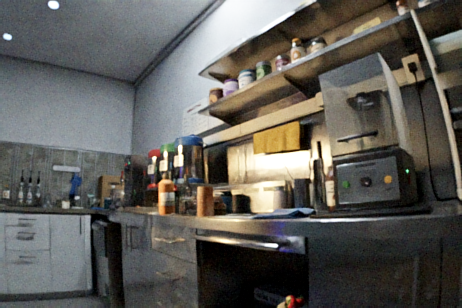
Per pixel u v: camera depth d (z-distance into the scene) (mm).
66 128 2869
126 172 2422
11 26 1948
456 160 473
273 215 693
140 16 2203
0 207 1671
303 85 1255
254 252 1131
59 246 1968
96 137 3120
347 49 908
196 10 2186
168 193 1231
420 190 804
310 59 1004
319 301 527
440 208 440
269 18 1566
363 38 824
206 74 1702
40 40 2292
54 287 1850
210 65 1603
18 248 1722
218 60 1537
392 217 410
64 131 2848
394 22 708
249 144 1612
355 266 475
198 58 2245
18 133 2461
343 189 707
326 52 943
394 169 590
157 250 1211
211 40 2106
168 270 1107
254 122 1553
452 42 455
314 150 1235
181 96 2415
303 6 1039
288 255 1268
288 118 1349
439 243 348
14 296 1629
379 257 437
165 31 2478
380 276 428
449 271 322
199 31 2296
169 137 2521
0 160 2288
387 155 611
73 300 1913
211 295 938
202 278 929
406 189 568
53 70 2820
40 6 1803
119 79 3444
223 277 992
